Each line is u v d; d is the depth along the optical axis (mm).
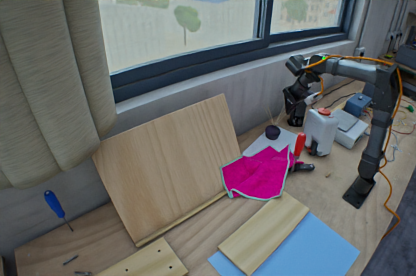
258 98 1022
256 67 903
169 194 671
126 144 592
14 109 284
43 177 365
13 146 305
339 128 972
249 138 1020
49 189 593
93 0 345
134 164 607
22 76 273
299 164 853
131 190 607
